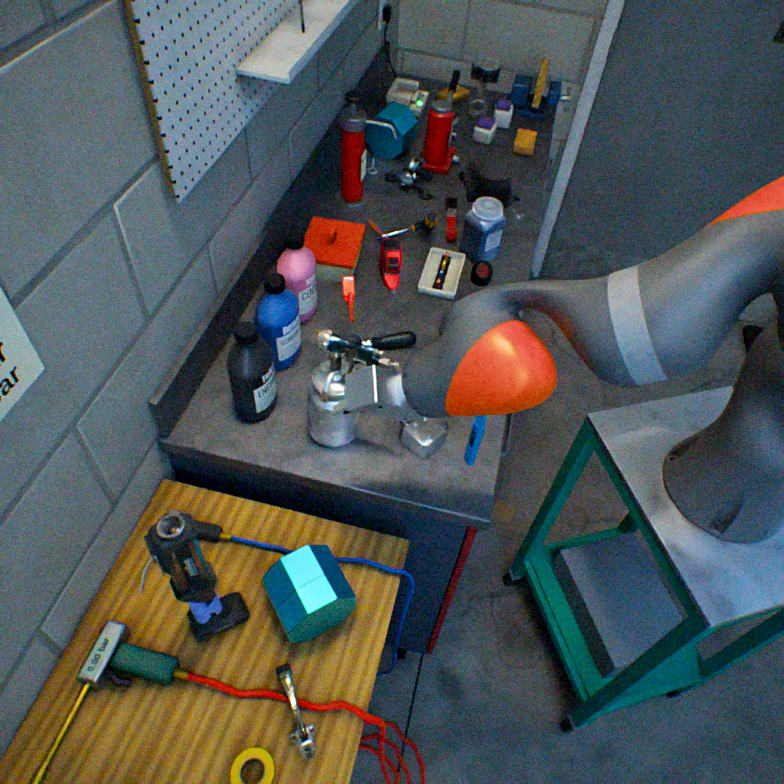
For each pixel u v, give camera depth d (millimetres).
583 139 2461
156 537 780
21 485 813
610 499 2225
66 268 802
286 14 1232
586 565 1703
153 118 900
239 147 1221
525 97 2066
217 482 1249
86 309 862
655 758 1706
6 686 884
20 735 926
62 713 949
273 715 972
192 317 1189
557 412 2462
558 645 1679
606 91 2309
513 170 1876
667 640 1184
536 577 1790
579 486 2249
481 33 2258
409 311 1438
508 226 1688
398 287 1489
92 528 1012
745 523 1131
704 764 1707
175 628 1042
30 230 724
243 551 1138
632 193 2581
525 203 1767
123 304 949
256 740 948
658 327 647
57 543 925
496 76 1950
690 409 1362
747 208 628
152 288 1020
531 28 2209
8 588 837
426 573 1345
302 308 1345
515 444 2344
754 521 1127
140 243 955
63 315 818
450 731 1704
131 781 902
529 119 2095
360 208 1682
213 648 1027
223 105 1063
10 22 631
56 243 771
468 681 1791
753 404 1027
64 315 820
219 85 1033
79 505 959
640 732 1744
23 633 894
